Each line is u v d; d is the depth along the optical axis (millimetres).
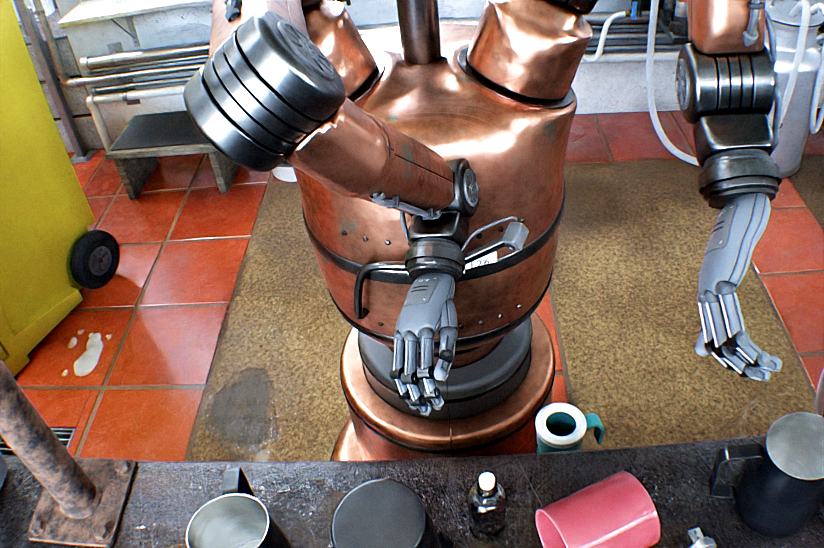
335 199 802
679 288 1976
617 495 618
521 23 741
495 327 927
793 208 2224
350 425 1390
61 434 1733
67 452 688
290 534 698
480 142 745
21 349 1893
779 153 2275
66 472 679
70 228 2033
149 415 1765
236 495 620
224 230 2370
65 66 2633
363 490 609
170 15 2505
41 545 693
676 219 2223
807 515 609
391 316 895
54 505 728
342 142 516
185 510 726
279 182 2578
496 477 735
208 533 633
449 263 701
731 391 1675
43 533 698
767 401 1638
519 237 701
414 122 748
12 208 1809
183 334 1992
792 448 668
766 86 494
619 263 2081
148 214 2490
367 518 588
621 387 1722
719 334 488
